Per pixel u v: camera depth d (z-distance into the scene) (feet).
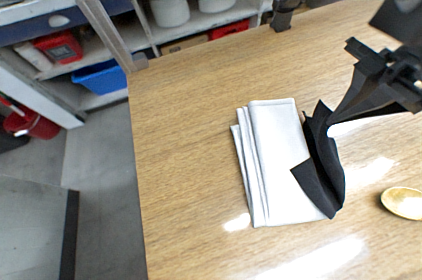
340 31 1.744
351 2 1.986
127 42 3.873
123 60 1.652
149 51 5.616
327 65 1.526
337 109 0.764
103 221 3.442
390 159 1.067
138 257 3.070
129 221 3.390
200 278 0.874
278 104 1.086
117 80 4.489
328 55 1.588
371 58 0.647
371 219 0.922
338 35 1.716
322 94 1.372
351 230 0.907
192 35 4.430
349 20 1.820
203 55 1.785
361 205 0.960
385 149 1.101
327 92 1.377
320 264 0.852
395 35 0.429
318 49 1.643
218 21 3.909
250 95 1.446
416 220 0.899
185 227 0.998
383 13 0.450
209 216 1.014
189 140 1.289
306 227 0.935
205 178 1.131
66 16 2.859
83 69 4.609
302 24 1.873
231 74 1.598
